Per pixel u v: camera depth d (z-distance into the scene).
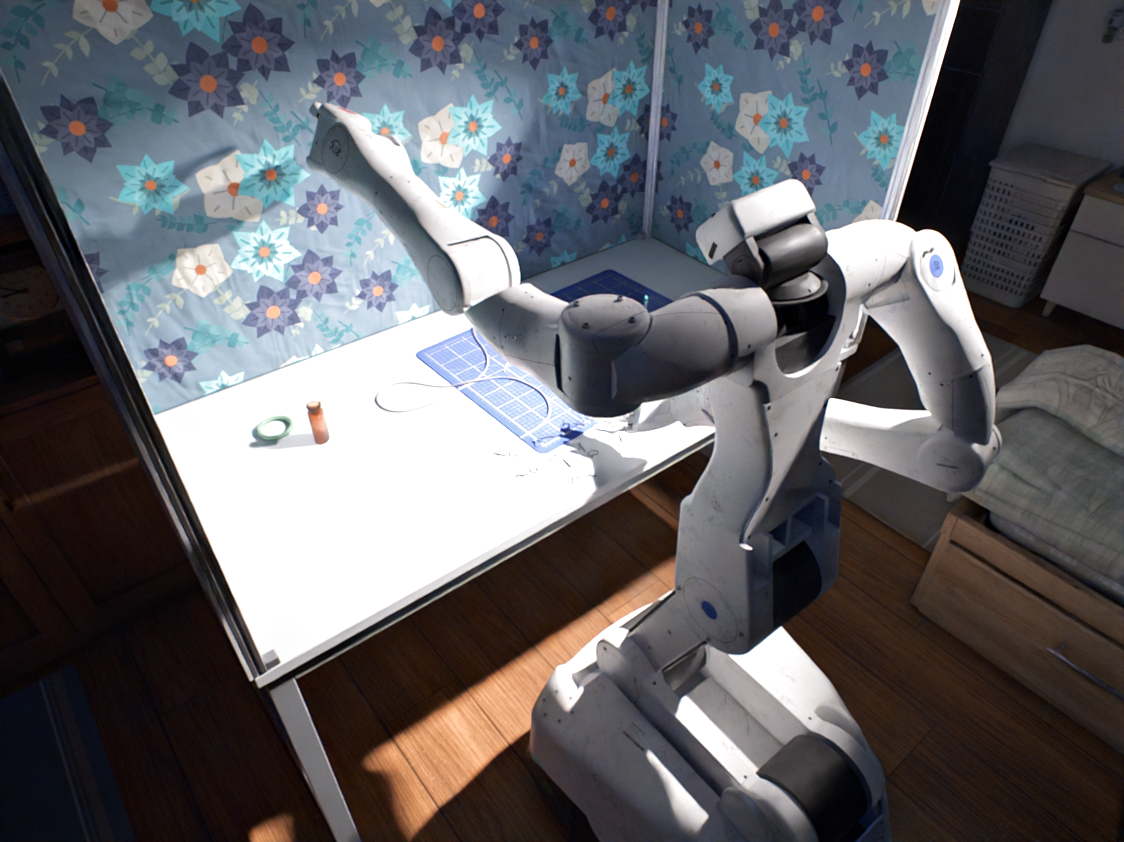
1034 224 3.019
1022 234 3.157
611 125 1.857
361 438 1.453
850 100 1.493
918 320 0.967
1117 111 3.002
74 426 1.639
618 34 1.735
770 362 0.846
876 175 1.511
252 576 1.194
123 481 1.773
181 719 1.792
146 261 1.356
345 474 1.375
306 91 1.378
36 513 1.672
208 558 0.908
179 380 1.506
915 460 1.051
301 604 1.152
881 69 1.419
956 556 1.828
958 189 3.325
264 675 1.062
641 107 1.887
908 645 1.945
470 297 0.933
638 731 1.367
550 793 1.572
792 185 0.861
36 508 1.675
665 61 1.832
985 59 2.913
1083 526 1.525
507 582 2.105
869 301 1.013
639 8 1.734
